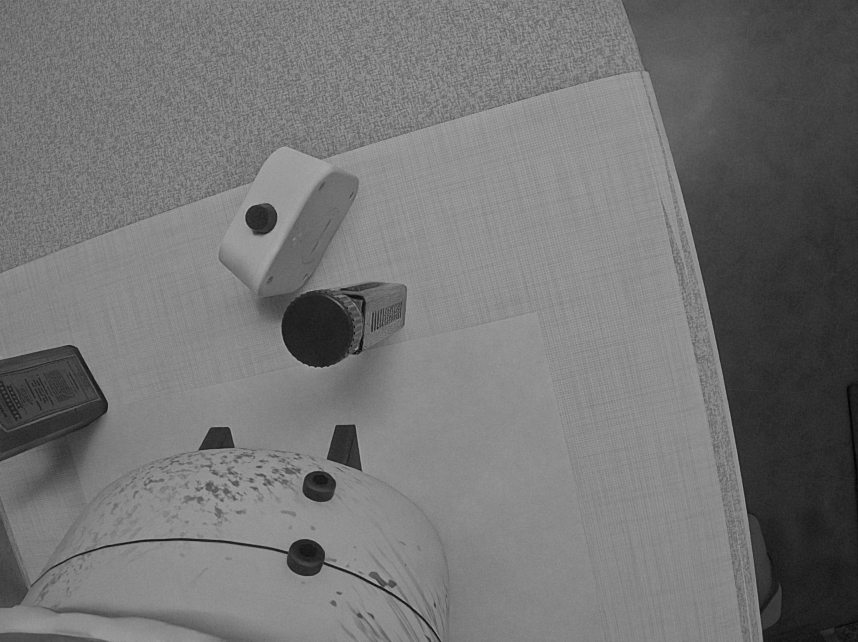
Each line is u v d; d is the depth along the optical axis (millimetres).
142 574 88
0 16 302
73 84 298
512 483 282
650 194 261
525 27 262
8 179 310
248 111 285
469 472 285
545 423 277
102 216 302
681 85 1062
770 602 1109
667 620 277
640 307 265
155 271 299
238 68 284
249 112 285
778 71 1030
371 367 287
